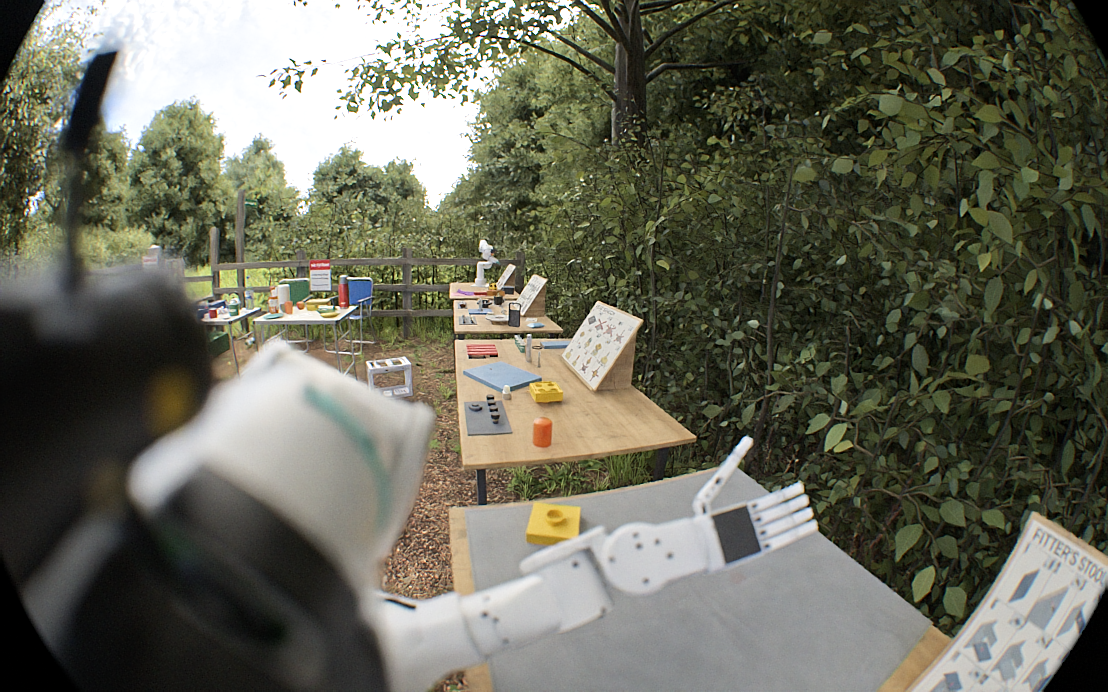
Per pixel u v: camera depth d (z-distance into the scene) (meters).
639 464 2.005
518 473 1.917
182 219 11.843
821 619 0.371
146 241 8.722
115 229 7.426
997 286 0.502
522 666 0.355
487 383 1.369
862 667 0.247
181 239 11.521
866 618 0.336
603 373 1.359
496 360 1.683
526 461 0.901
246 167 28.477
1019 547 0.138
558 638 0.408
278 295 2.704
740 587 0.484
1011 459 0.387
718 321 1.589
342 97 5.224
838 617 0.362
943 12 0.770
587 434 1.053
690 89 6.208
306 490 0.091
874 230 0.754
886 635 0.282
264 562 0.056
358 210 5.717
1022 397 0.546
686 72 5.646
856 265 1.422
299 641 0.054
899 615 0.307
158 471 0.053
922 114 0.638
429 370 3.619
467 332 2.203
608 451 0.965
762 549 0.367
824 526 0.891
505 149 16.590
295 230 5.031
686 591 0.492
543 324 2.404
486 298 3.545
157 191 9.570
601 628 0.427
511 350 1.855
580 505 0.733
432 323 5.411
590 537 0.376
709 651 0.366
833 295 1.835
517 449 0.949
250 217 15.861
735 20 4.756
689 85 5.593
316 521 0.086
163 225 10.989
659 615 0.447
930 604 0.565
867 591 0.392
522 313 2.706
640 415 1.192
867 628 0.315
